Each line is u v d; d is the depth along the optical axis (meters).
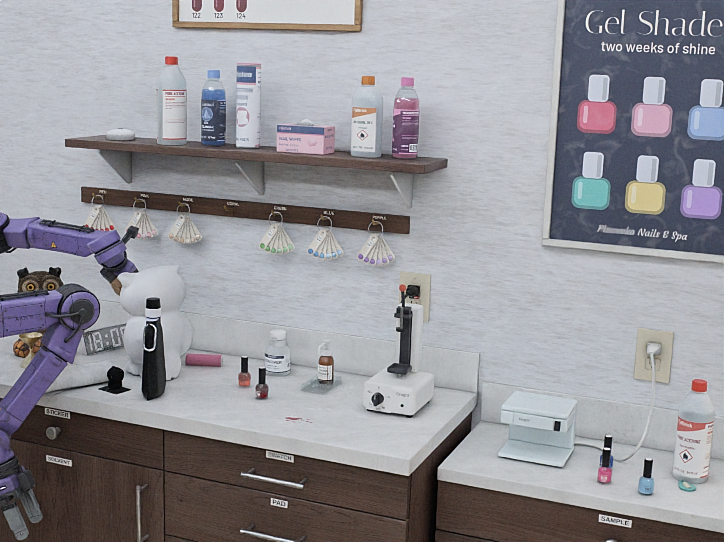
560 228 2.453
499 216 2.513
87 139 2.751
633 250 2.387
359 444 2.233
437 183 2.558
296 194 2.711
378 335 2.693
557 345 2.514
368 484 2.233
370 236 2.599
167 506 2.451
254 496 2.351
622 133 2.360
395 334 2.674
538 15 2.392
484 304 2.567
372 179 2.622
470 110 2.493
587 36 2.351
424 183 2.571
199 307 2.888
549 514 2.230
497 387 2.573
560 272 2.479
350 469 2.243
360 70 2.582
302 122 2.569
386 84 2.563
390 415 2.418
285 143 2.563
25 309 2.224
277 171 2.720
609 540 2.163
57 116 2.958
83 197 2.955
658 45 2.296
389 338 2.682
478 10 2.443
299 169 2.695
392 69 2.550
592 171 2.401
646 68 2.314
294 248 2.741
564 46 2.375
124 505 2.501
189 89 2.778
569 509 2.211
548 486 2.218
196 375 2.668
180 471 2.418
